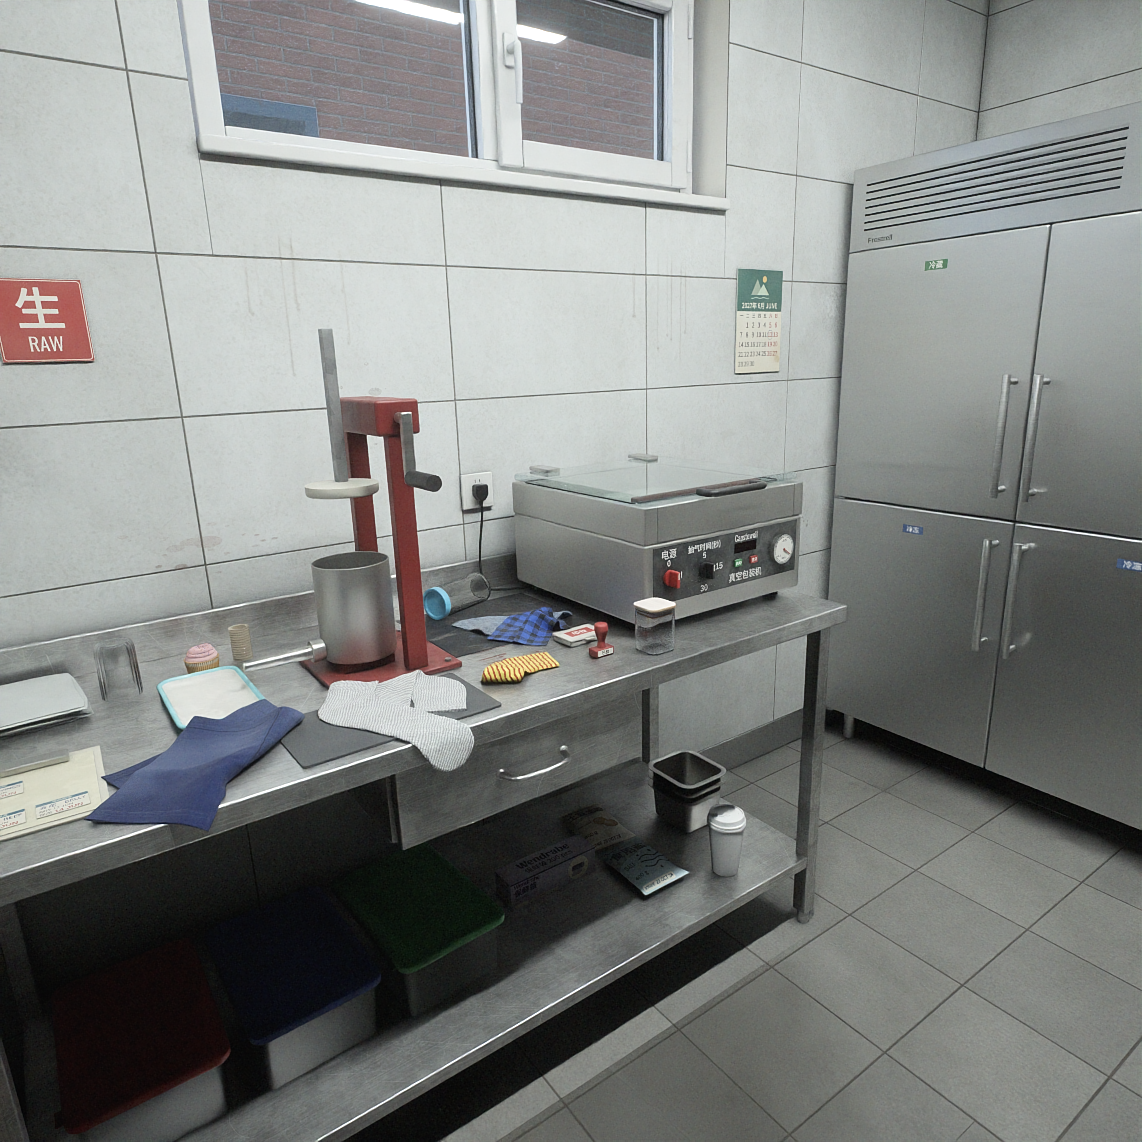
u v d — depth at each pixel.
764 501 1.740
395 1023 1.497
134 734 1.258
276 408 1.644
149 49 1.397
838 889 2.134
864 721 3.096
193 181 1.476
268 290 1.589
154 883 1.694
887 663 2.677
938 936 1.952
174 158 1.451
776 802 2.557
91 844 0.967
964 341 2.274
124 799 1.057
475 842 2.054
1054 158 2.010
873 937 1.956
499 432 1.962
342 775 1.138
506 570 2.026
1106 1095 1.526
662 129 2.205
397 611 1.844
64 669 1.491
